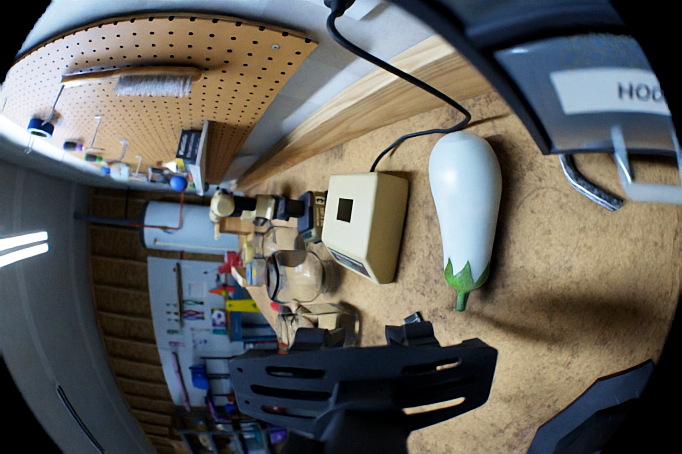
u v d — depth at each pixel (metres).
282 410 3.014
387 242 0.322
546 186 0.162
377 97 0.291
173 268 2.529
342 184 0.367
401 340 0.150
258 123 0.510
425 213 0.307
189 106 0.349
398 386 0.100
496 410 0.155
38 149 0.351
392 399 0.081
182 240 2.173
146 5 0.105
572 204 0.135
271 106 0.422
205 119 0.417
